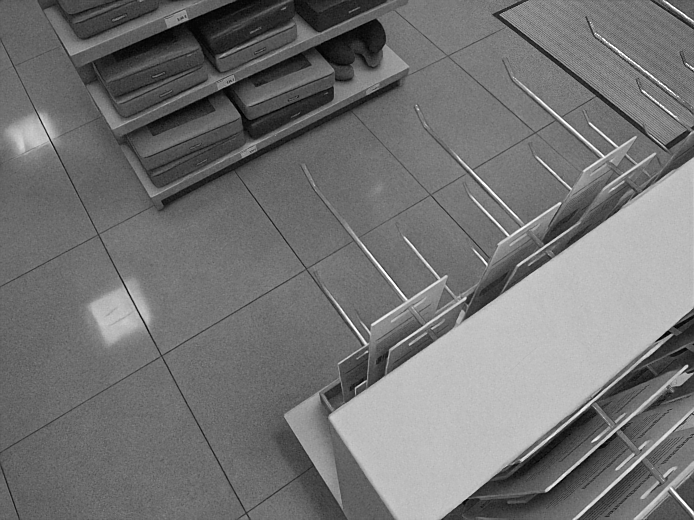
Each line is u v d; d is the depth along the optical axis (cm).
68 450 160.7
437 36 253.5
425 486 21.8
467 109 229.6
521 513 39.7
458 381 24.0
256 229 199.9
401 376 24.2
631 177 45.0
